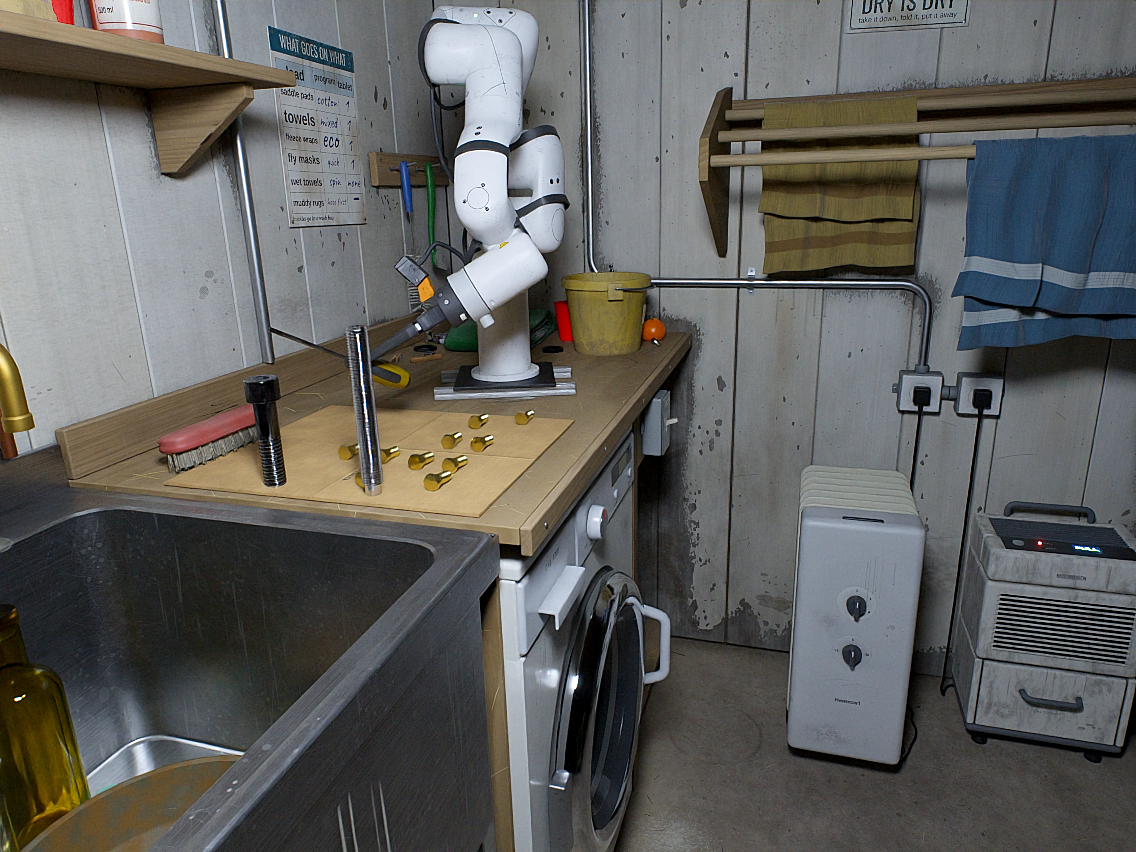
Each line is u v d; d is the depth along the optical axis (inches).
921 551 58.31
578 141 74.95
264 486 38.06
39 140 38.03
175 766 33.95
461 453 42.07
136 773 37.69
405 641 25.58
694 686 79.66
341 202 62.18
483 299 42.93
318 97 58.52
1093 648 64.33
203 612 37.30
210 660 37.97
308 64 57.14
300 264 58.17
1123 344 66.37
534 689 37.76
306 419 49.32
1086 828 61.00
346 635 35.03
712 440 79.58
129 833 32.98
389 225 70.07
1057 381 68.69
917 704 75.97
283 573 35.21
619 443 52.09
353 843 23.64
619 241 76.56
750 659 83.92
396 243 71.45
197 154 44.39
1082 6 60.67
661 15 69.80
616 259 77.16
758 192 71.49
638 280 64.65
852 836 60.87
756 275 73.64
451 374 58.39
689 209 73.73
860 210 64.37
